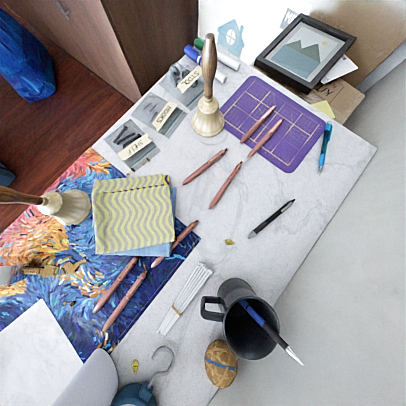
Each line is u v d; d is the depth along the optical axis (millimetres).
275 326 204
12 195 203
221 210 319
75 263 294
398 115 368
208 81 245
